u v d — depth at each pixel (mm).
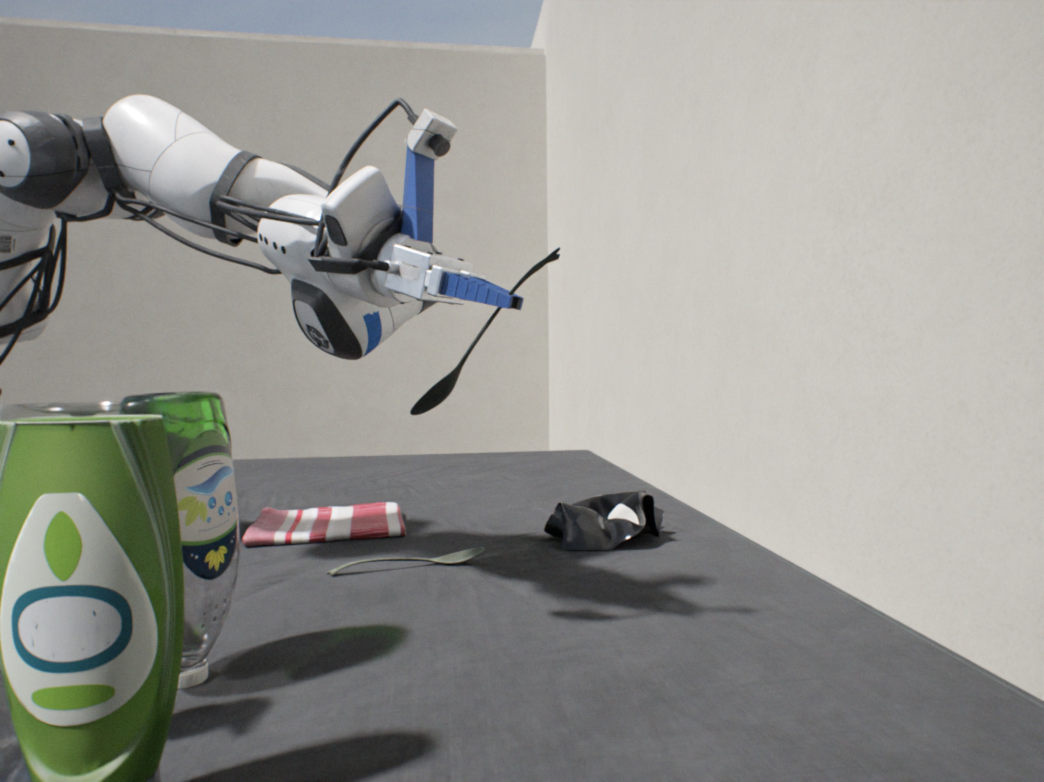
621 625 650
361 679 543
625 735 456
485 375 3043
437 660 577
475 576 806
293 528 1013
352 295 638
